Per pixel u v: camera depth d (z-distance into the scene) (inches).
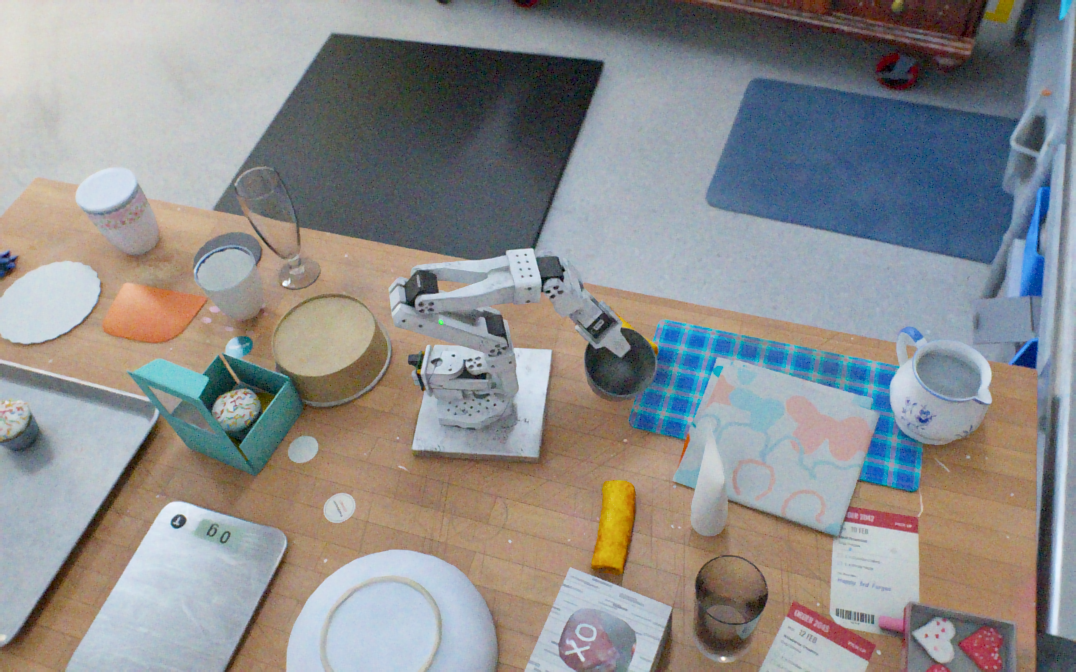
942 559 38.36
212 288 48.31
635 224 100.69
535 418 43.34
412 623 35.56
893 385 41.04
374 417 44.95
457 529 40.97
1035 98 92.51
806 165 103.10
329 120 114.60
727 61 116.51
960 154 102.18
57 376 46.87
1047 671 44.90
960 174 100.33
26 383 47.82
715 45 118.69
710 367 44.91
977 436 41.67
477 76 117.54
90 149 116.23
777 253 96.52
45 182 57.66
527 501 41.53
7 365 47.66
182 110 119.54
